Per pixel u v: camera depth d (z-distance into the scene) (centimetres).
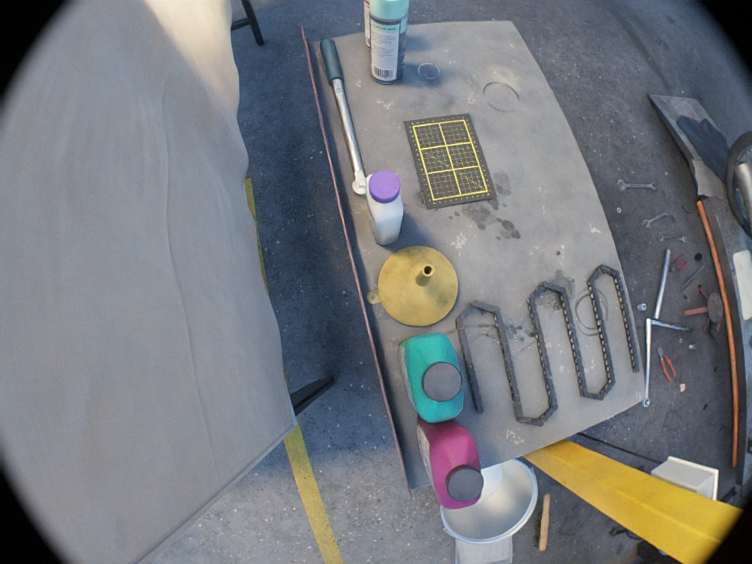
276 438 52.7
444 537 134.5
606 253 65.9
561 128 69.9
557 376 62.3
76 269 17.8
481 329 63.5
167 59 35.8
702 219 156.1
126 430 18.9
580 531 133.5
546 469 68.1
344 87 70.5
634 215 157.0
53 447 11.8
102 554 11.7
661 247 154.8
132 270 25.1
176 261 34.3
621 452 139.6
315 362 145.7
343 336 147.4
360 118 69.4
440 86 70.8
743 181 112.2
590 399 61.6
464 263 65.2
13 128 11.7
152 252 29.5
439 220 66.3
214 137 55.0
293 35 170.6
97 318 19.0
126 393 20.3
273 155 158.8
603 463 51.1
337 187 64.1
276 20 172.9
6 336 10.5
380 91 70.4
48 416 12.2
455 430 43.6
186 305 33.4
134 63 28.6
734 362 141.5
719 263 149.8
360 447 140.8
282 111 162.4
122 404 19.5
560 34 174.7
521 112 70.3
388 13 50.6
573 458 58.5
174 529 20.0
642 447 139.7
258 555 131.5
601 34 177.0
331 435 141.4
